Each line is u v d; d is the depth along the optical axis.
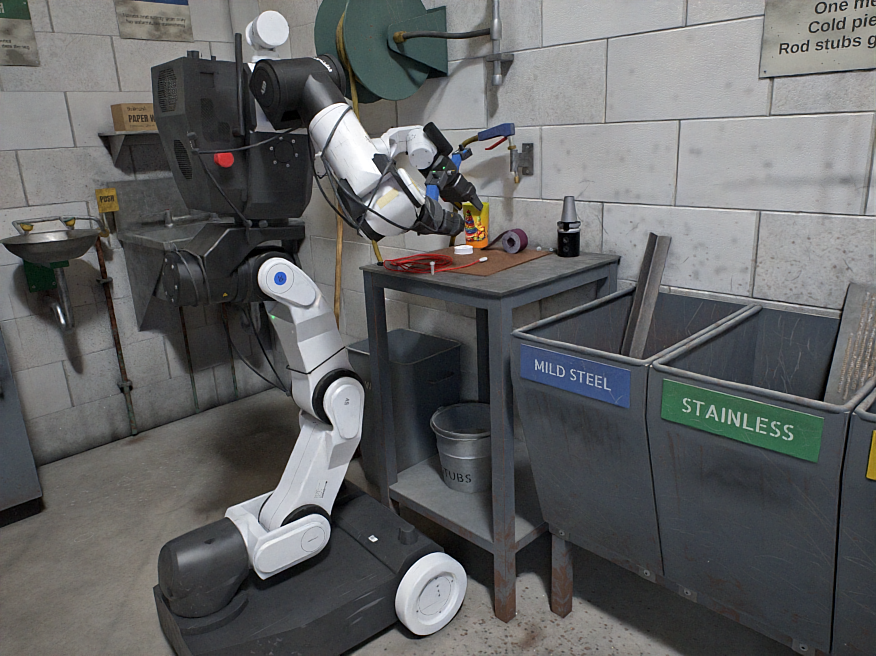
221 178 1.289
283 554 1.558
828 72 1.324
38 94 2.408
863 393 1.017
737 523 1.188
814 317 1.435
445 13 1.986
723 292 1.584
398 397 2.139
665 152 1.605
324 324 1.543
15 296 2.470
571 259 1.733
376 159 1.155
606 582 1.823
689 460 1.192
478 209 1.881
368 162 1.148
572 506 1.519
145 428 2.912
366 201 1.179
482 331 2.127
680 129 1.564
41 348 2.564
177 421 2.999
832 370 1.395
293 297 1.452
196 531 1.522
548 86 1.796
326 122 1.166
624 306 1.722
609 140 1.704
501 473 1.567
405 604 1.585
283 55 2.635
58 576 1.958
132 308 2.780
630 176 1.685
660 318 1.700
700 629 1.640
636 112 1.633
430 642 1.639
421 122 2.172
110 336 2.737
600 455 1.358
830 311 1.425
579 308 1.558
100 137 2.578
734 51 1.440
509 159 1.950
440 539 2.048
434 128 1.710
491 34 1.817
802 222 1.423
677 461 1.214
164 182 2.768
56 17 2.405
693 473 1.201
